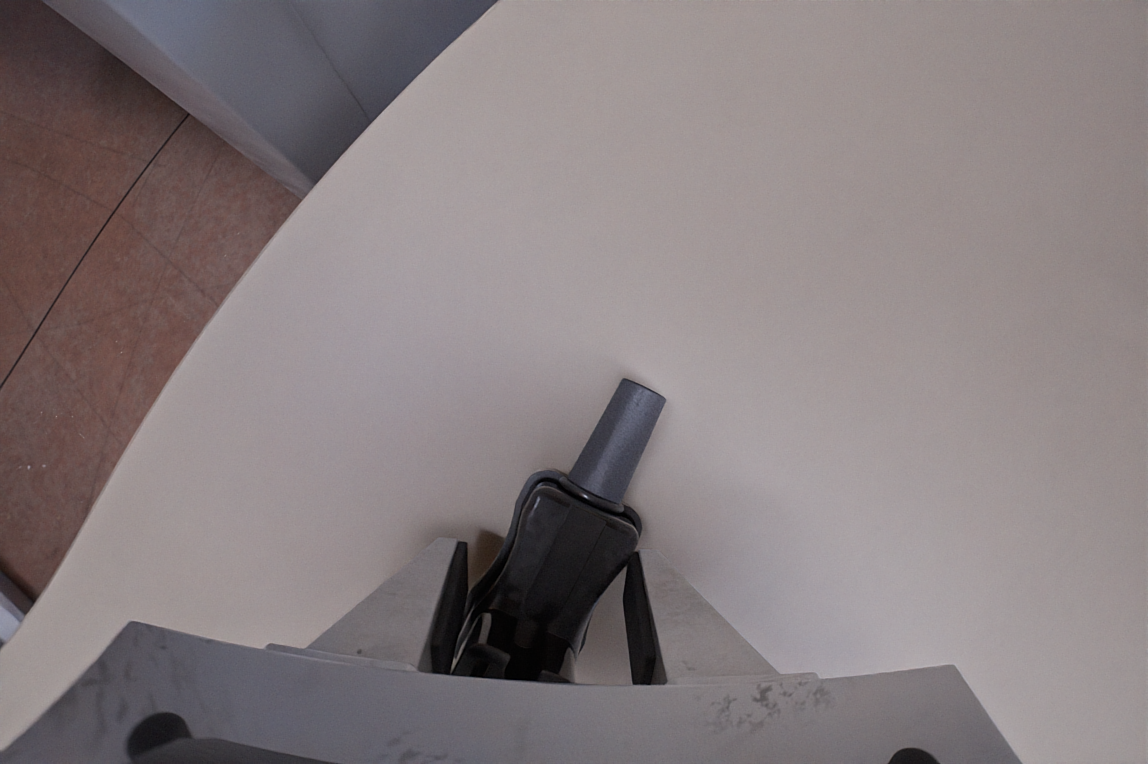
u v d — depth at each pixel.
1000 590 0.146
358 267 0.141
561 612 0.121
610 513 0.126
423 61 0.327
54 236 0.888
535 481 0.133
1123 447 0.149
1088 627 0.147
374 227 0.141
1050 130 0.149
